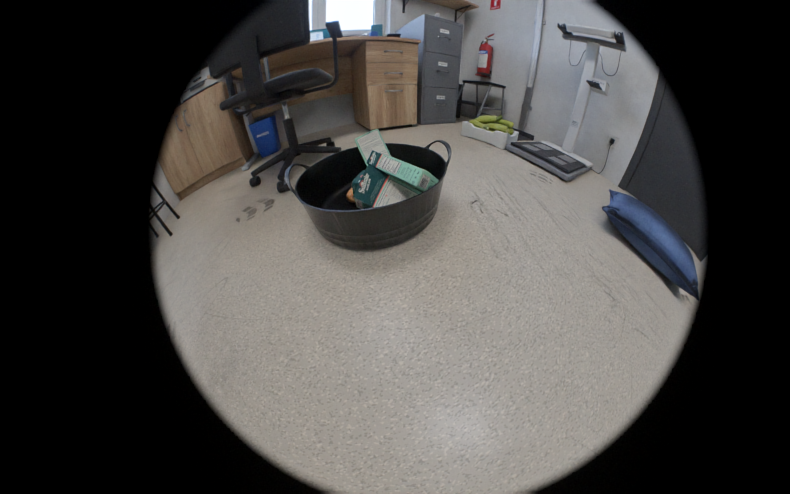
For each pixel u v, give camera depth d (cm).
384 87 106.0
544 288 34.5
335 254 39.7
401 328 28.6
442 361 24.6
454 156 88.5
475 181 68.8
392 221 35.1
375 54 86.1
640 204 41.4
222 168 84.1
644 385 12.2
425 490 8.5
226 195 61.8
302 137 137.2
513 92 142.4
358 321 28.8
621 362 18.5
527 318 29.7
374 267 37.8
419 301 32.7
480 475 10.1
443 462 12.3
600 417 12.2
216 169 80.4
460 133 130.4
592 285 34.0
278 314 26.9
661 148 51.1
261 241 40.6
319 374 20.7
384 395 20.0
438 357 25.1
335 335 26.3
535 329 27.9
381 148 56.0
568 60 81.6
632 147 71.9
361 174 50.6
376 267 37.9
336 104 144.1
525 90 130.6
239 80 60.7
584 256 41.3
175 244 32.4
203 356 13.8
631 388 13.4
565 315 29.3
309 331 25.9
